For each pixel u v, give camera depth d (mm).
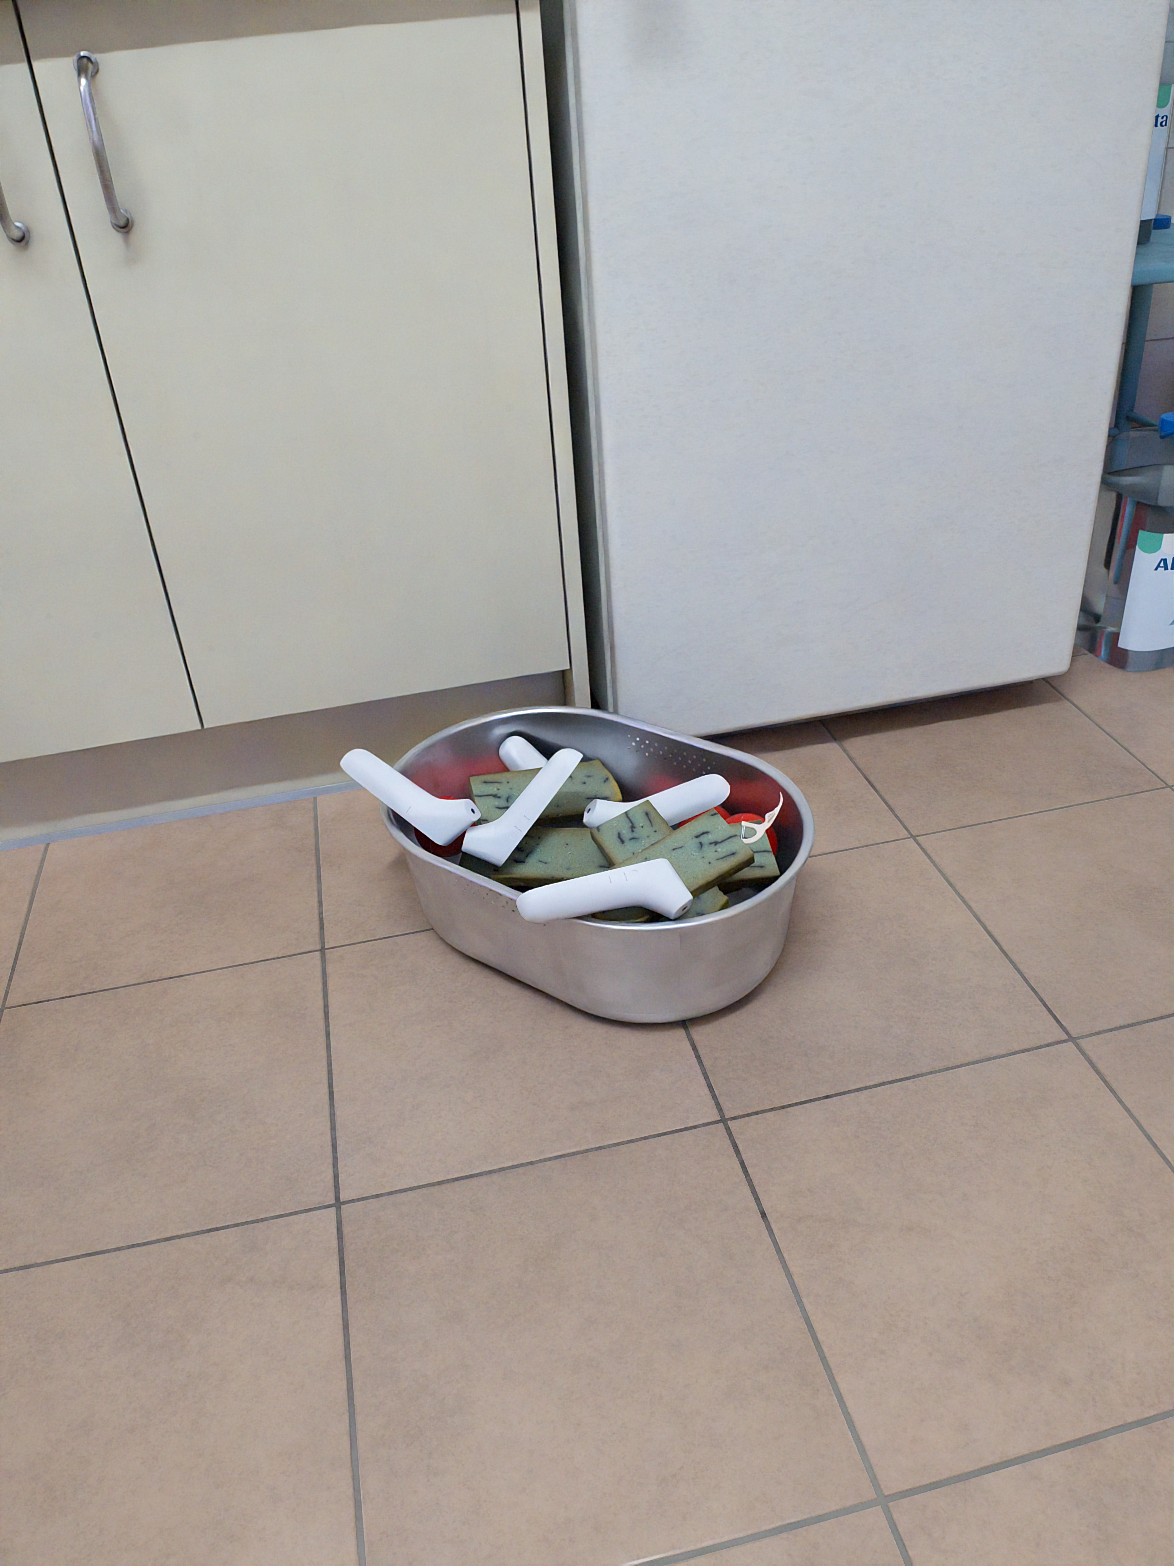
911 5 1041
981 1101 998
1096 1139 954
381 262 1111
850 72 1062
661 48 1019
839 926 1202
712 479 1247
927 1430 765
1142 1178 918
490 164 1086
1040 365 1257
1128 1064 1019
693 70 1034
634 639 1328
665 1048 1077
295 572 1254
